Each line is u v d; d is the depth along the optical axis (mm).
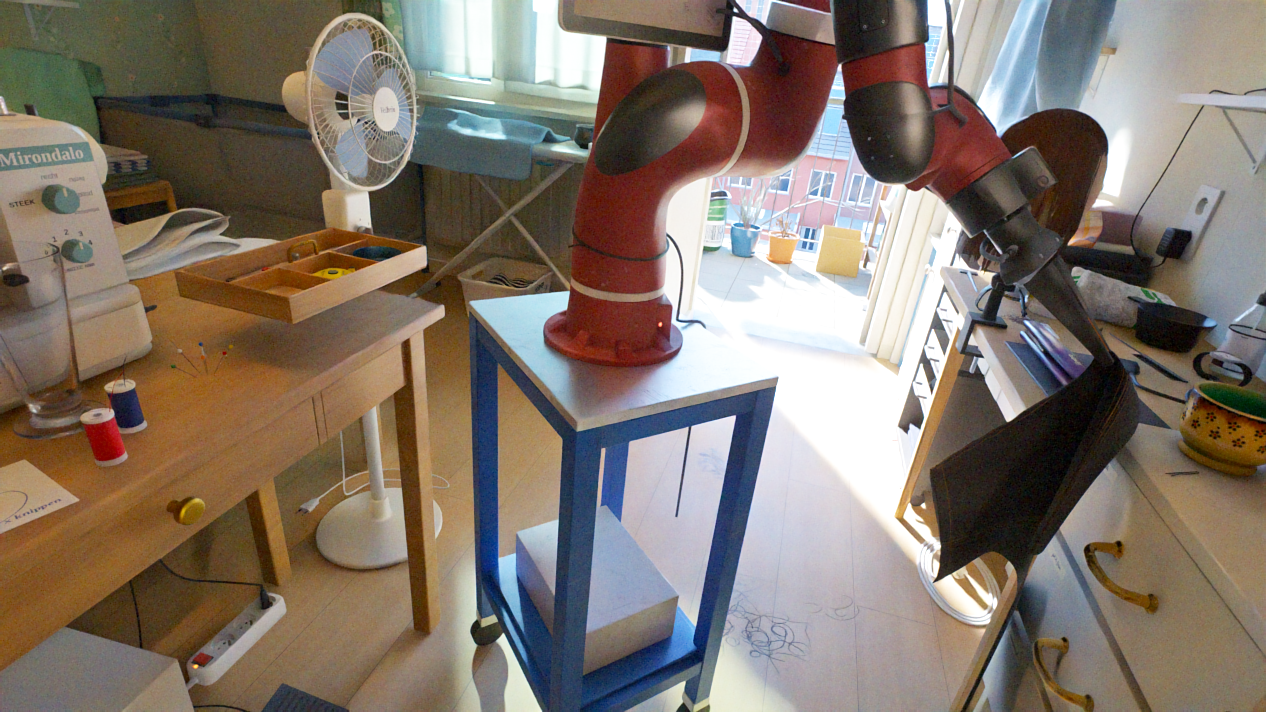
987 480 799
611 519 1259
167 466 632
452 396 2254
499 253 3177
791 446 2184
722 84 718
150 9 2956
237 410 728
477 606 1304
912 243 2732
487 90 2977
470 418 2136
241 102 3252
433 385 2311
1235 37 1397
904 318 2838
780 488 1957
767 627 1462
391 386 1038
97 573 618
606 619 1035
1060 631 806
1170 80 1629
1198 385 733
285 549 1419
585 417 731
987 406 1741
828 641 1443
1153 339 1187
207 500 727
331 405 904
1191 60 1551
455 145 2520
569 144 2638
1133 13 1920
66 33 2656
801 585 1593
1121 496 736
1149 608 640
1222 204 1322
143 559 663
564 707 950
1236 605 534
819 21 753
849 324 3341
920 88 599
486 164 2528
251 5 3080
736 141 744
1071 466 725
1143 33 1829
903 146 626
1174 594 616
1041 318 1283
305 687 1216
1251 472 706
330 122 1155
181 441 666
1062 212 1047
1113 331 1255
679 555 1645
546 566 1127
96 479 600
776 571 1629
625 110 719
